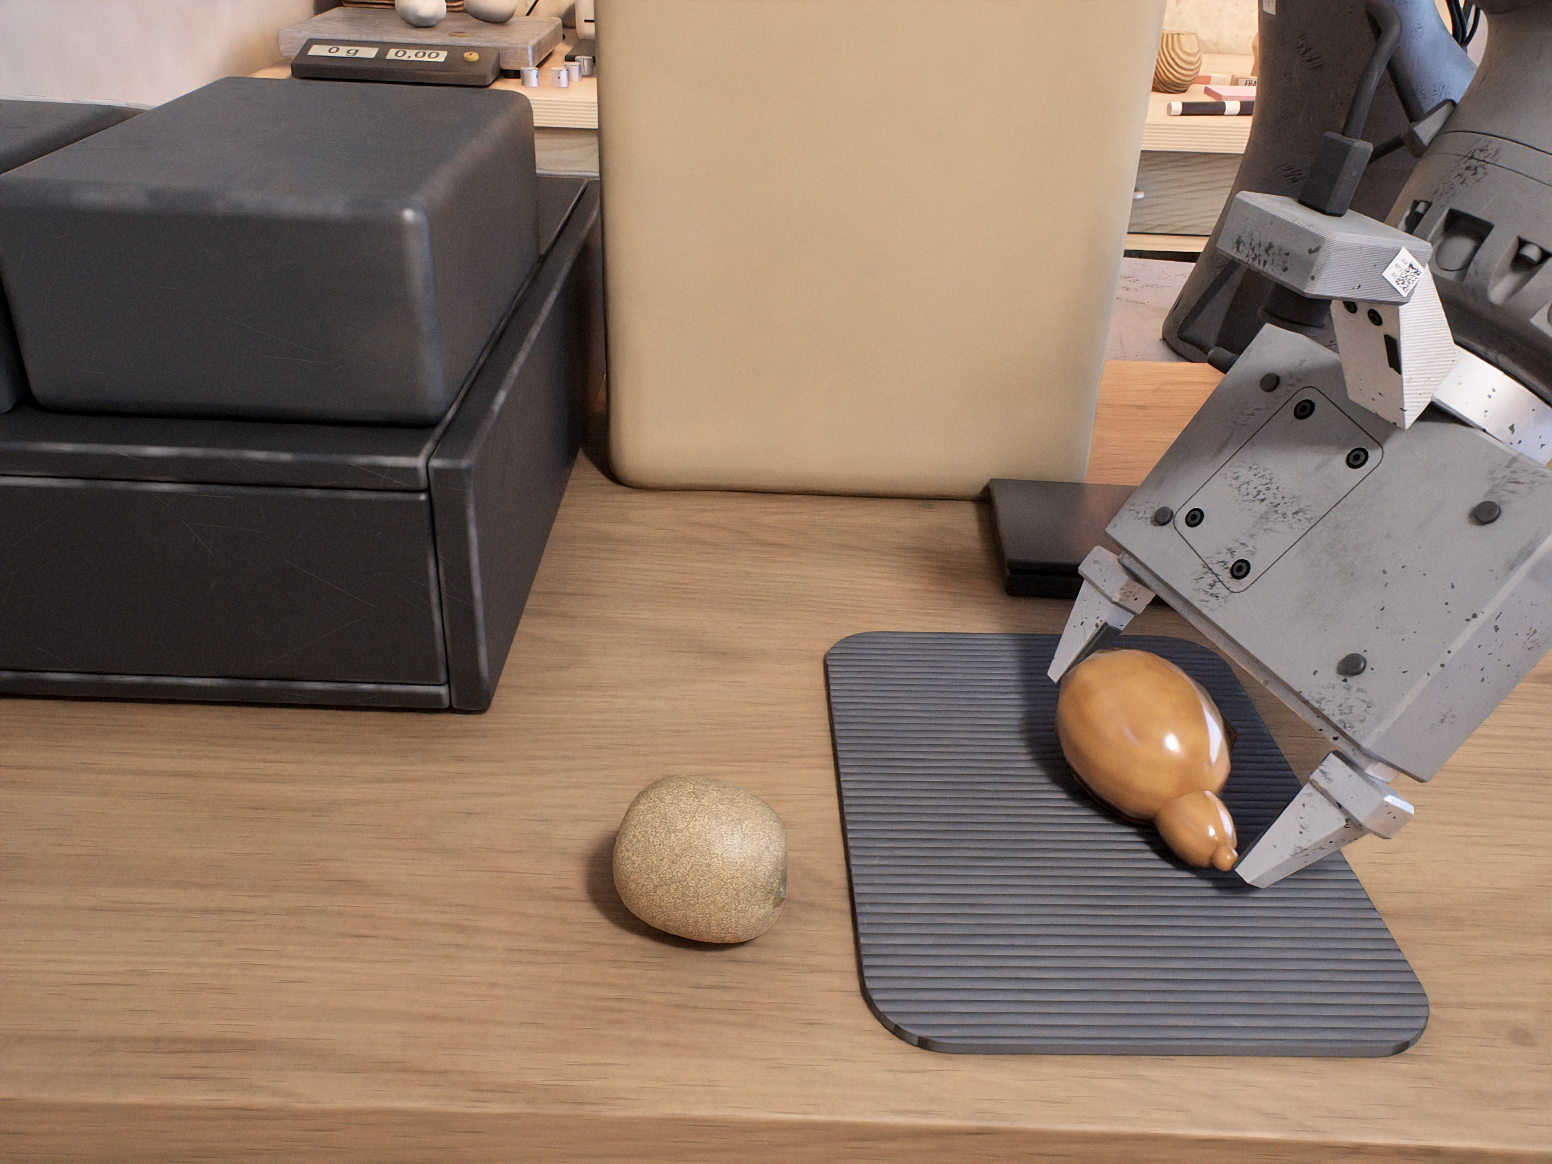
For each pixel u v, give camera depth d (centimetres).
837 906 39.7
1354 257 32.2
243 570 44.1
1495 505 35.3
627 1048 34.8
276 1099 33.2
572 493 63.3
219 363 42.7
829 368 60.7
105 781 43.5
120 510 43.1
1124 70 54.0
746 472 63.0
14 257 41.1
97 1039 34.5
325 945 37.6
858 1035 35.5
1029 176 56.4
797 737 46.9
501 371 49.0
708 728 47.2
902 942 37.9
